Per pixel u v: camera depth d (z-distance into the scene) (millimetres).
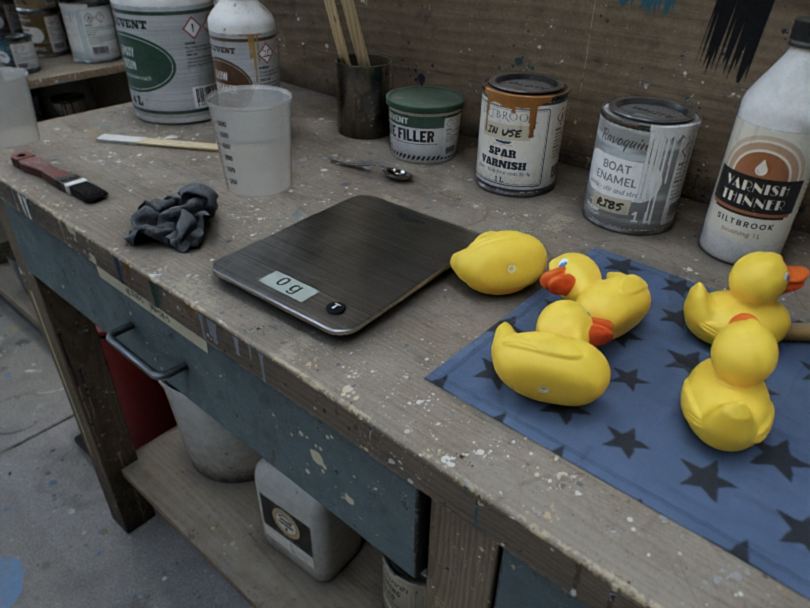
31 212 810
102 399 1236
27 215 829
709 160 804
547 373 459
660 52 789
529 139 789
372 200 771
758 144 624
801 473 445
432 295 629
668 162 699
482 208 802
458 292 634
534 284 651
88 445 1302
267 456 692
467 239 692
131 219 715
